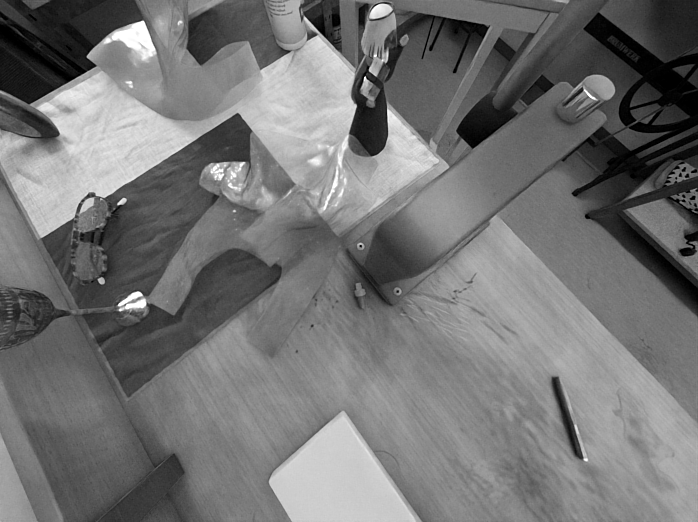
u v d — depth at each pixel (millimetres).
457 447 269
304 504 246
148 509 218
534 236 1242
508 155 121
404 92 1427
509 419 274
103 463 233
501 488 260
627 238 1237
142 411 278
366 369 286
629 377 282
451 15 425
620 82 1145
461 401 278
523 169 119
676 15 913
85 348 286
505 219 1262
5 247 285
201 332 294
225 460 267
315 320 297
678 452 266
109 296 304
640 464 264
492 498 259
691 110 922
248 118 355
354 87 241
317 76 370
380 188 332
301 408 278
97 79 372
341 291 305
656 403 276
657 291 1182
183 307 300
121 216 325
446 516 256
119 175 337
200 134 350
